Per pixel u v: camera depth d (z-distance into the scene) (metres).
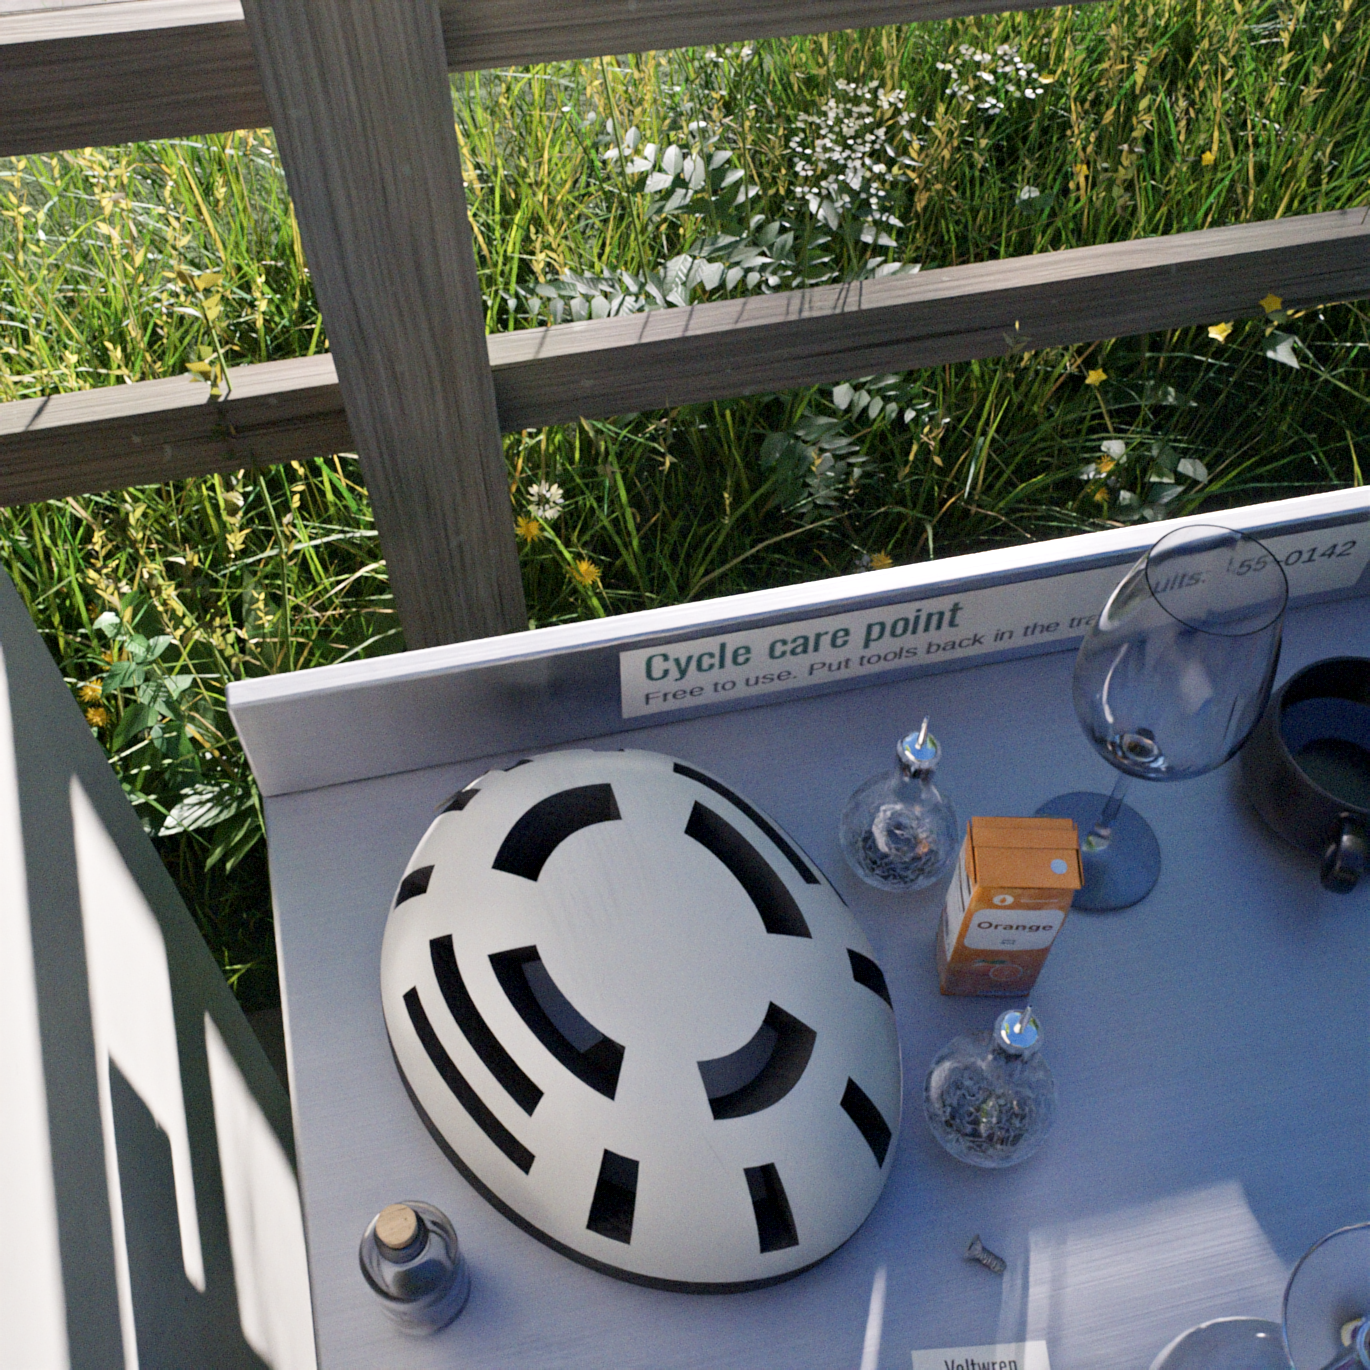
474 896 0.689
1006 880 0.696
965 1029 0.782
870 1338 0.702
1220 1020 0.788
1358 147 2.117
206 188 2.182
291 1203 1.152
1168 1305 0.713
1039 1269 0.720
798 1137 0.660
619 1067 0.767
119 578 1.709
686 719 0.877
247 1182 0.999
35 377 1.812
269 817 0.838
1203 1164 0.748
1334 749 0.867
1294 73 2.226
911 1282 0.716
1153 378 2.057
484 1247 0.720
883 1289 0.714
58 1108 0.634
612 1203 0.687
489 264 2.000
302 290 1.985
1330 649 0.914
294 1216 1.155
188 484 1.818
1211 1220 0.734
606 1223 0.679
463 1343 0.697
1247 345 2.025
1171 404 2.022
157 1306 0.730
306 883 0.817
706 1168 0.653
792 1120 0.660
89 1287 0.632
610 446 1.766
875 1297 0.712
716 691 0.858
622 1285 0.712
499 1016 0.667
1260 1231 0.732
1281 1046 0.781
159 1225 0.760
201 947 0.987
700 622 0.809
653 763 0.738
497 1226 0.725
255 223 2.036
